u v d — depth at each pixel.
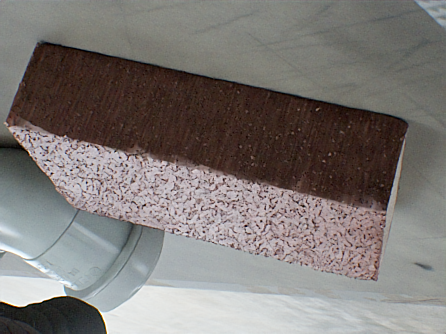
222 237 0.301
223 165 0.243
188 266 0.471
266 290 0.510
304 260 0.298
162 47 0.244
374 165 0.239
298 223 0.264
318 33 0.214
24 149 0.363
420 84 0.223
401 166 0.270
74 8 0.237
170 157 0.246
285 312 3.679
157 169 0.254
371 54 0.216
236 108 0.249
